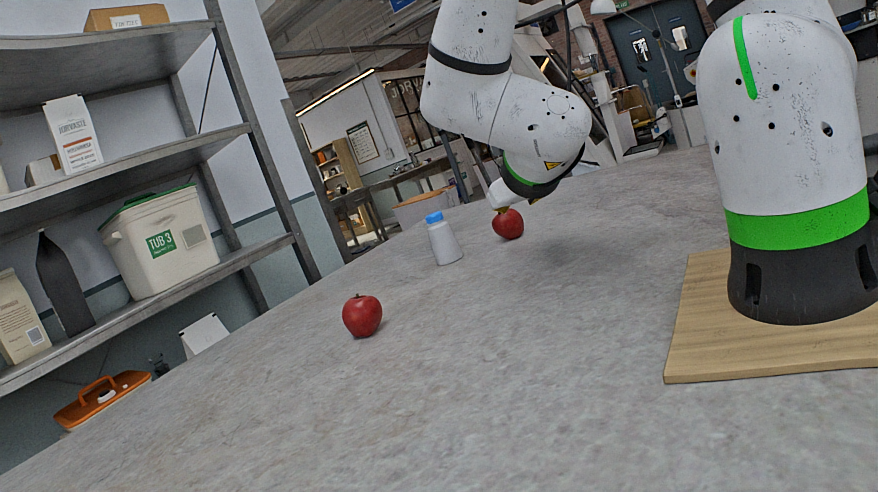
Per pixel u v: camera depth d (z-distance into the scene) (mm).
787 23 261
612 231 780
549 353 470
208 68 1723
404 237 1526
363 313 702
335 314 919
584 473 289
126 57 1196
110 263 1331
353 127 8231
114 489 464
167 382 863
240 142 1818
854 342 260
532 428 361
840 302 288
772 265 323
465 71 534
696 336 369
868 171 2081
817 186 278
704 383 322
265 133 1925
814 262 296
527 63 3021
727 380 312
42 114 1174
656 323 439
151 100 1510
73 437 705
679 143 2839
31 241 1119
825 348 271
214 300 1632
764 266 331
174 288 1104
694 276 476
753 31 271
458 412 426
